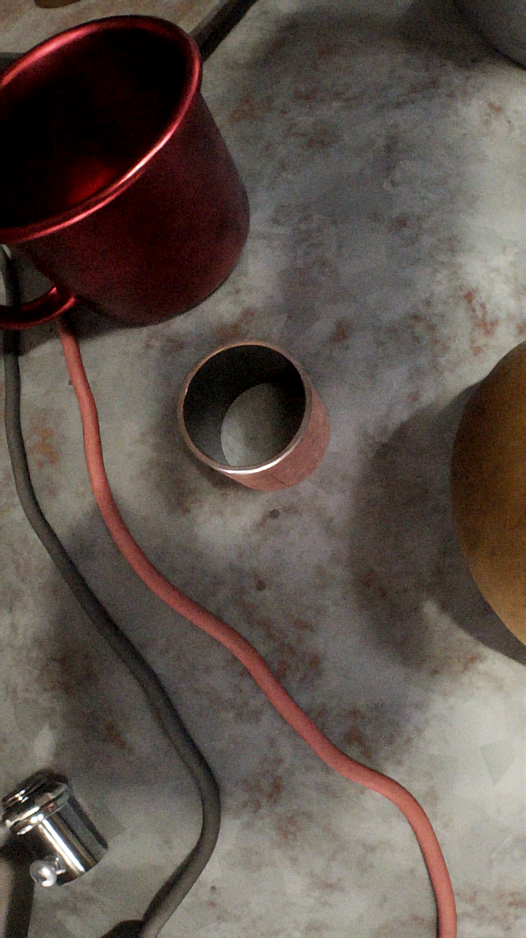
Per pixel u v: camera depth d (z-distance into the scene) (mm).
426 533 184
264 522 197
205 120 157
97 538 211
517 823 162
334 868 173
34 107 176
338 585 188
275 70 226
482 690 172
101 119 197
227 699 191
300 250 209
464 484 136
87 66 170
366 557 187
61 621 210
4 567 219
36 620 212
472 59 204
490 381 139
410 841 169
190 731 192
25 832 175
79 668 205
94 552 210
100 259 167
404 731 176
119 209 149
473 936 158
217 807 181
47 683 208
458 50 207
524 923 154
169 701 192
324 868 174
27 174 193
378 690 180
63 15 266
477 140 199
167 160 146
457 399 187
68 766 201
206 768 185
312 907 172
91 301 198
